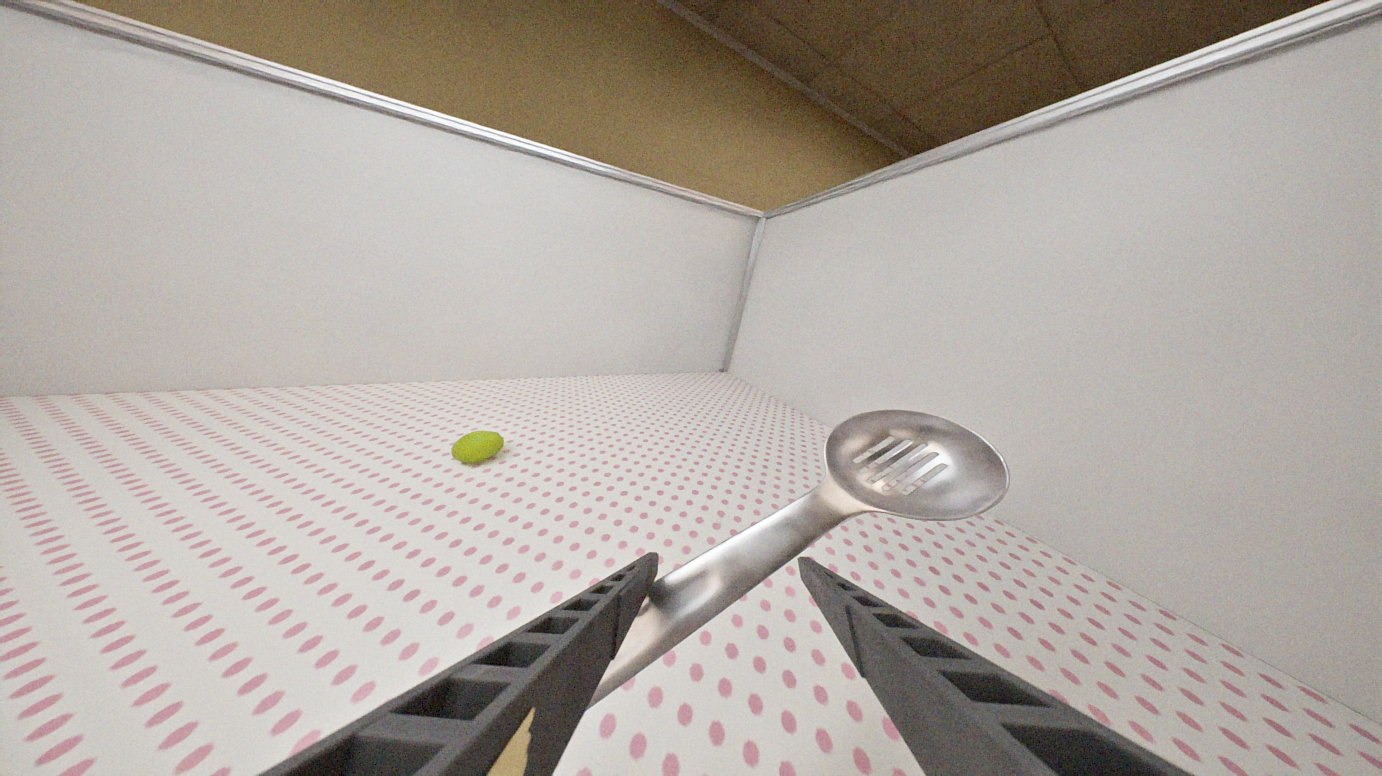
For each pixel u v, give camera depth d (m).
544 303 0.746
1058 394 0.367
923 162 0.465
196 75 0.398
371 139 0.489
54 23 0.345
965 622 0.275
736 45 1.242
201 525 0.293
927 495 0.141
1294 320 0.243
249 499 0.330
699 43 1.190
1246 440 0.265
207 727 0.170
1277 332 0.250
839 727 0.197
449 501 0.357
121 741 0.162
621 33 1.083
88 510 0.297
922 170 0.480
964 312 0.446
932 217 0.473
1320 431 0.238
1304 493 0.246
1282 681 0.253
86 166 0.401
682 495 0.411
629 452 0.506
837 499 0.124
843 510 0.119
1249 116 0.252
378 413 0.551
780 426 0.683
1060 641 0.267
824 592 0.080
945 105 1.464
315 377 0.637
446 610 0.241
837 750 0.186
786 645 0.241
